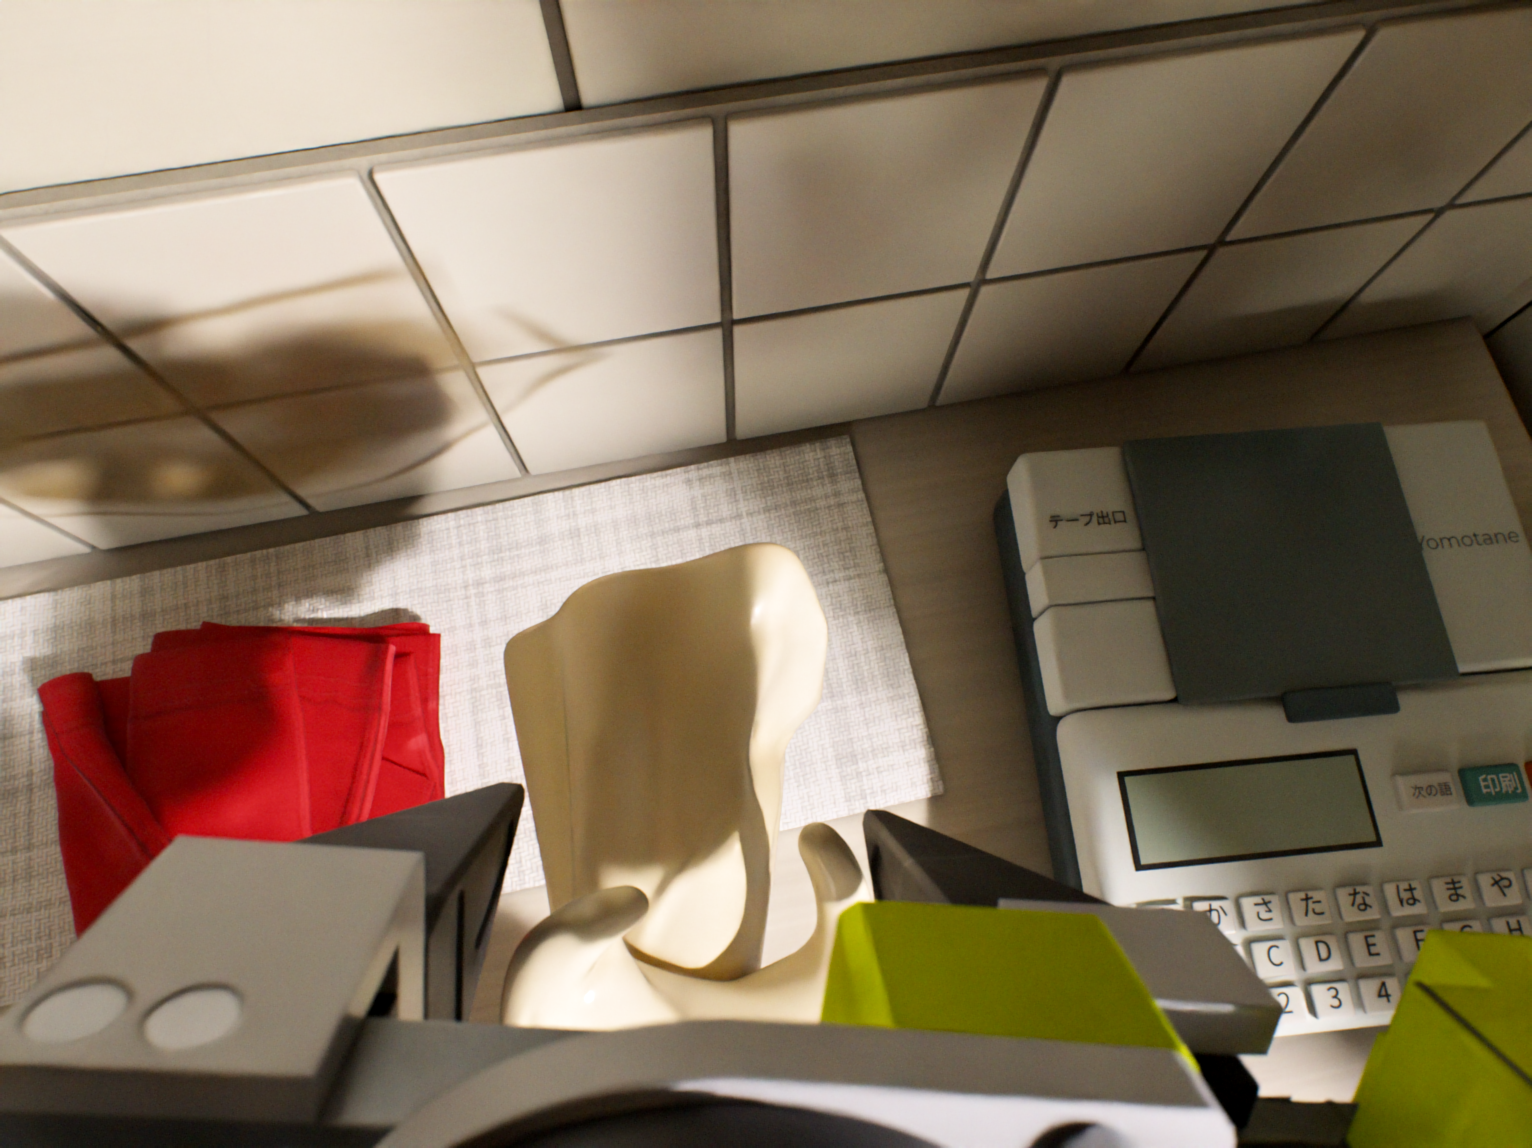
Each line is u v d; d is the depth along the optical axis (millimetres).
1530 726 290
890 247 269
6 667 338
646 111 211
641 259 253
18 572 351
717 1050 56
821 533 357
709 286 270
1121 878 275
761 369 320
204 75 187
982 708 341
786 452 367
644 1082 53
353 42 187
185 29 177
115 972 69
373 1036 72
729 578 167
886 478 367
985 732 338
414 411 300
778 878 322
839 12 202
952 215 261
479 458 340
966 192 252
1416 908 272
